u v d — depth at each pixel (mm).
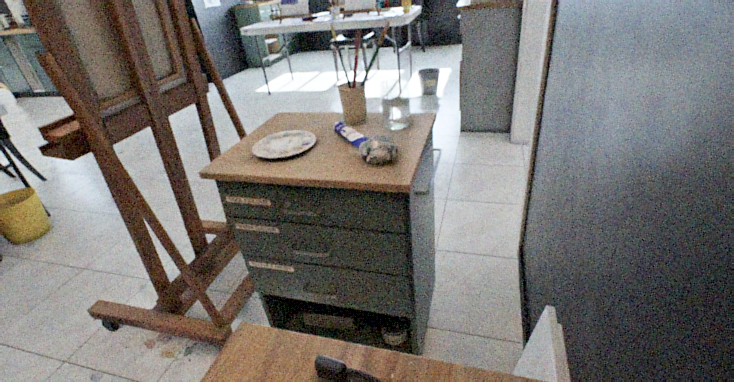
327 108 3727
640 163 455
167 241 1141
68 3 955
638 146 464
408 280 954
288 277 1083
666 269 376
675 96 380
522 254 1611
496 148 2619
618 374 481
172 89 1296
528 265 1405
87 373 1400
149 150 3254
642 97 462
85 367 1425
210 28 4933
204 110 1435
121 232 2192
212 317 1302
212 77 1399
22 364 1465
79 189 2740
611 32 599
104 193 2642
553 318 823
